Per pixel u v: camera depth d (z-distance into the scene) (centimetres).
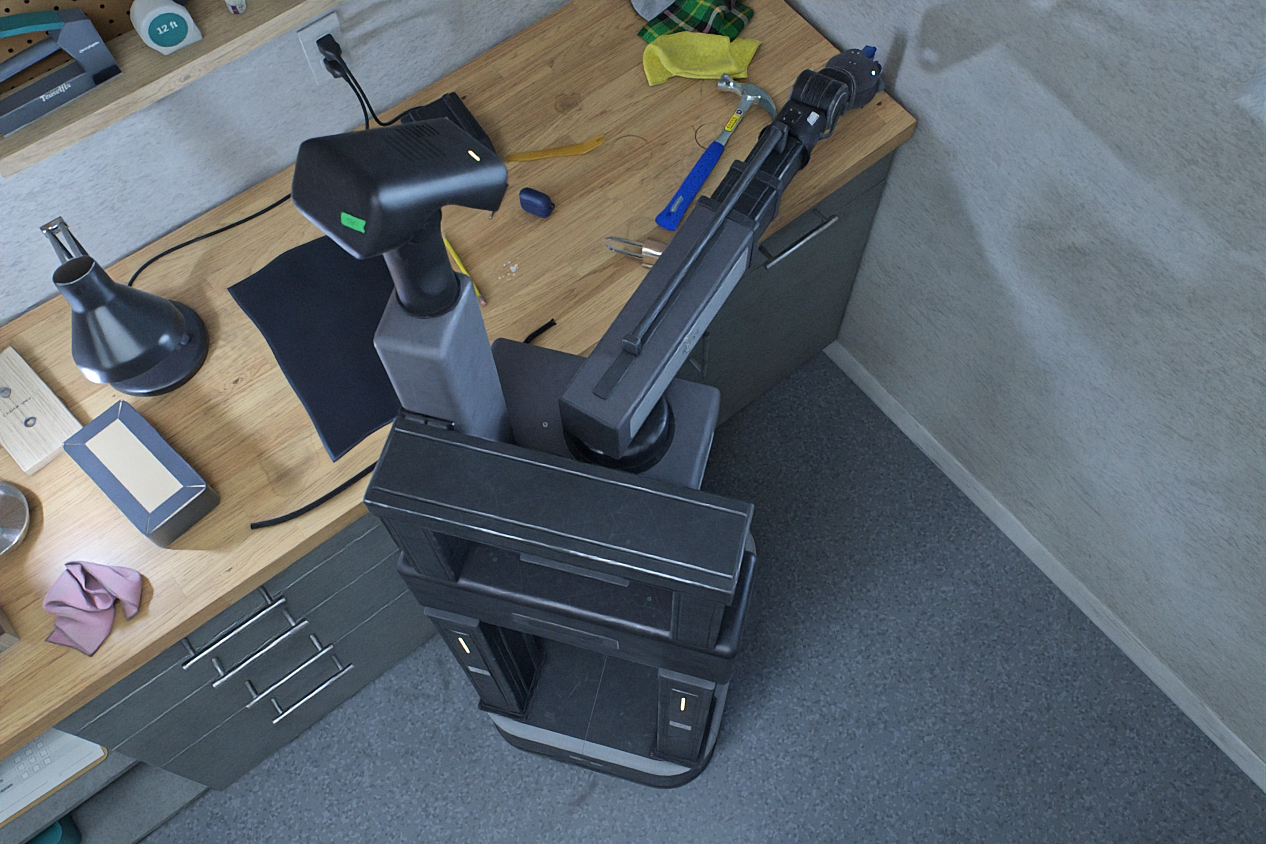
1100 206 176.2
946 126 194.8
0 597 162.6
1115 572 233.9
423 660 248.7
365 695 245.7
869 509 262.3
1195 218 162.8
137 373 137.2
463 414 125.8
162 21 150.3
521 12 205.9
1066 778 236.8
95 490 169.3
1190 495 199.7
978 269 210.7
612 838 232.6
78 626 159.5
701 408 158.0
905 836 232.3
